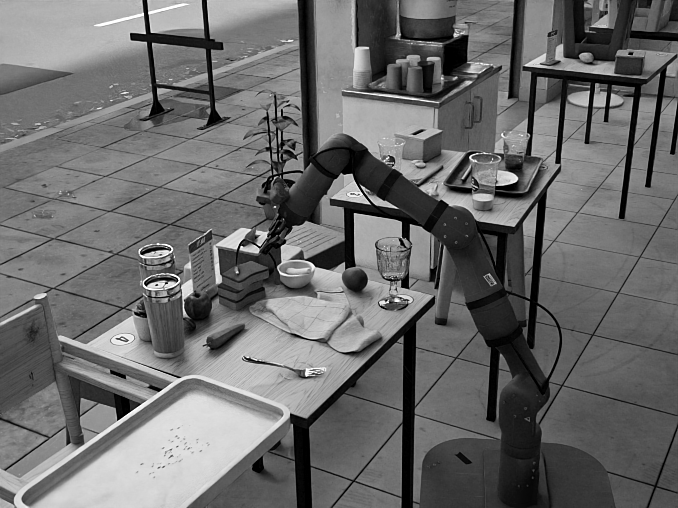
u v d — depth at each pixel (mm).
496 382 2922
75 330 3597
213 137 5897
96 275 4048
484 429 2948
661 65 4410
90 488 1538
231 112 6427
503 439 2102
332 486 2703
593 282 3895
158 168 5356
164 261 2083
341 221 4223
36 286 3960
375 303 2221
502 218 2698
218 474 1533
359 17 3818
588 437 2899
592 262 4076
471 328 3552
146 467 1586
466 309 3694
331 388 1882
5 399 1852
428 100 3599
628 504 2609
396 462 2801
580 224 4473
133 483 1548
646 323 3563
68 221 4635
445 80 3873
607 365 3288
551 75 4442
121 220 4631
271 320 2148
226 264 2352
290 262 2344
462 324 3582
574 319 3602
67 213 4735
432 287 3880
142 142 5826
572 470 2284
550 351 3383
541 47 6345
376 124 3758
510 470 2111
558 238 4324
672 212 4591
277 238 2087
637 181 5006
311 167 2022
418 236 3865
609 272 3980
